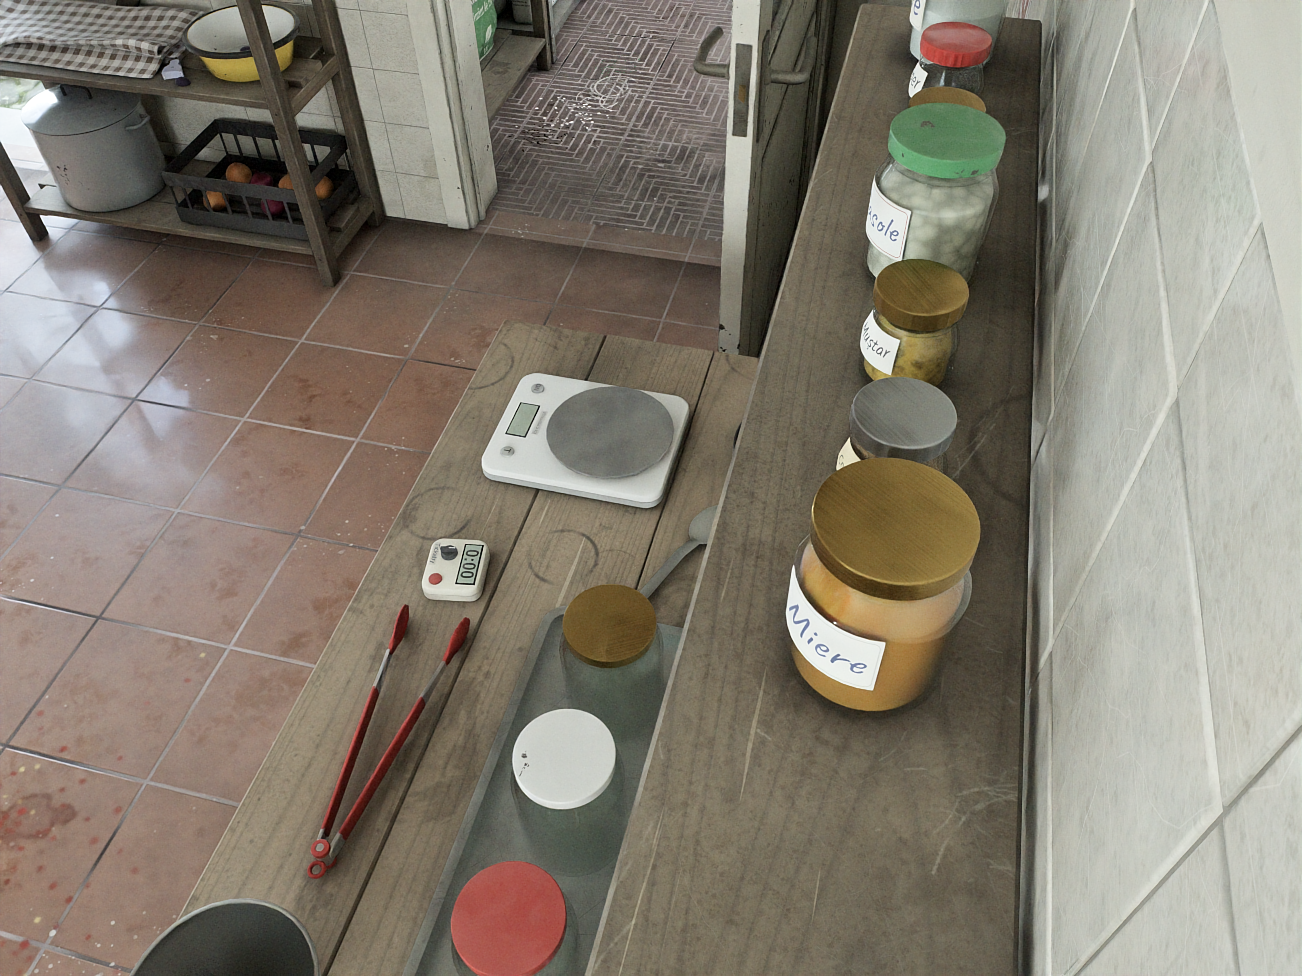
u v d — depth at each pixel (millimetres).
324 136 2895
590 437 1211
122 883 1795
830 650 431
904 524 410
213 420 2545
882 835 428
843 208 725
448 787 959
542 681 1028
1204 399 320
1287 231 278
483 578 1106
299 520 2330
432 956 854
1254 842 232
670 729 461
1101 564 406
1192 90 399
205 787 1910
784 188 2184
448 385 2616
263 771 972
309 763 977
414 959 840
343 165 3015
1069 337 555
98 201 2901
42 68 2617
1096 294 509
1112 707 357
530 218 3092
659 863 421
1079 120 653
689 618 501
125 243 3037
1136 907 304
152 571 2241
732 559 523
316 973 768
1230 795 251
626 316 2785
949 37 758
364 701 1020
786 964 395
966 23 772
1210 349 323
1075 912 357
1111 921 319
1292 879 212
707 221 3069
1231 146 339
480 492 1198
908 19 915
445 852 919
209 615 2163
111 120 2783
